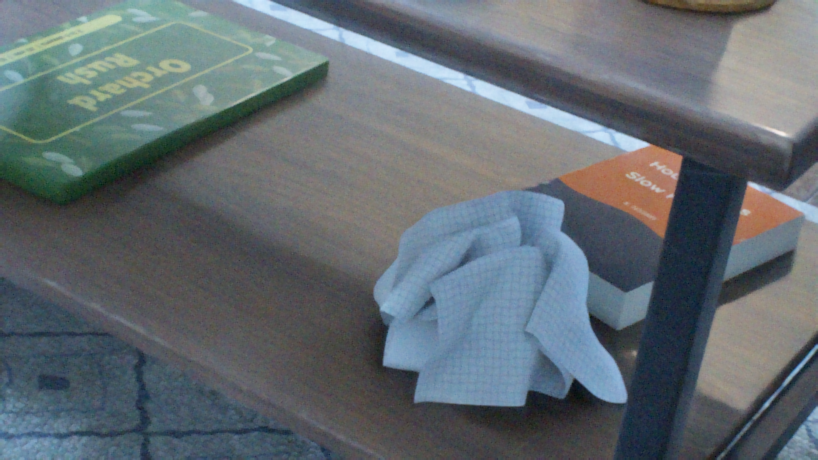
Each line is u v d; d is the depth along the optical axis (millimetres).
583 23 684
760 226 1080
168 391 1128
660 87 630
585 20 688
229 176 1114
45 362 1141
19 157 1068
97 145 1098
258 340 932
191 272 992
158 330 929
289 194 1101
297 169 1137
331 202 1098
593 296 999
